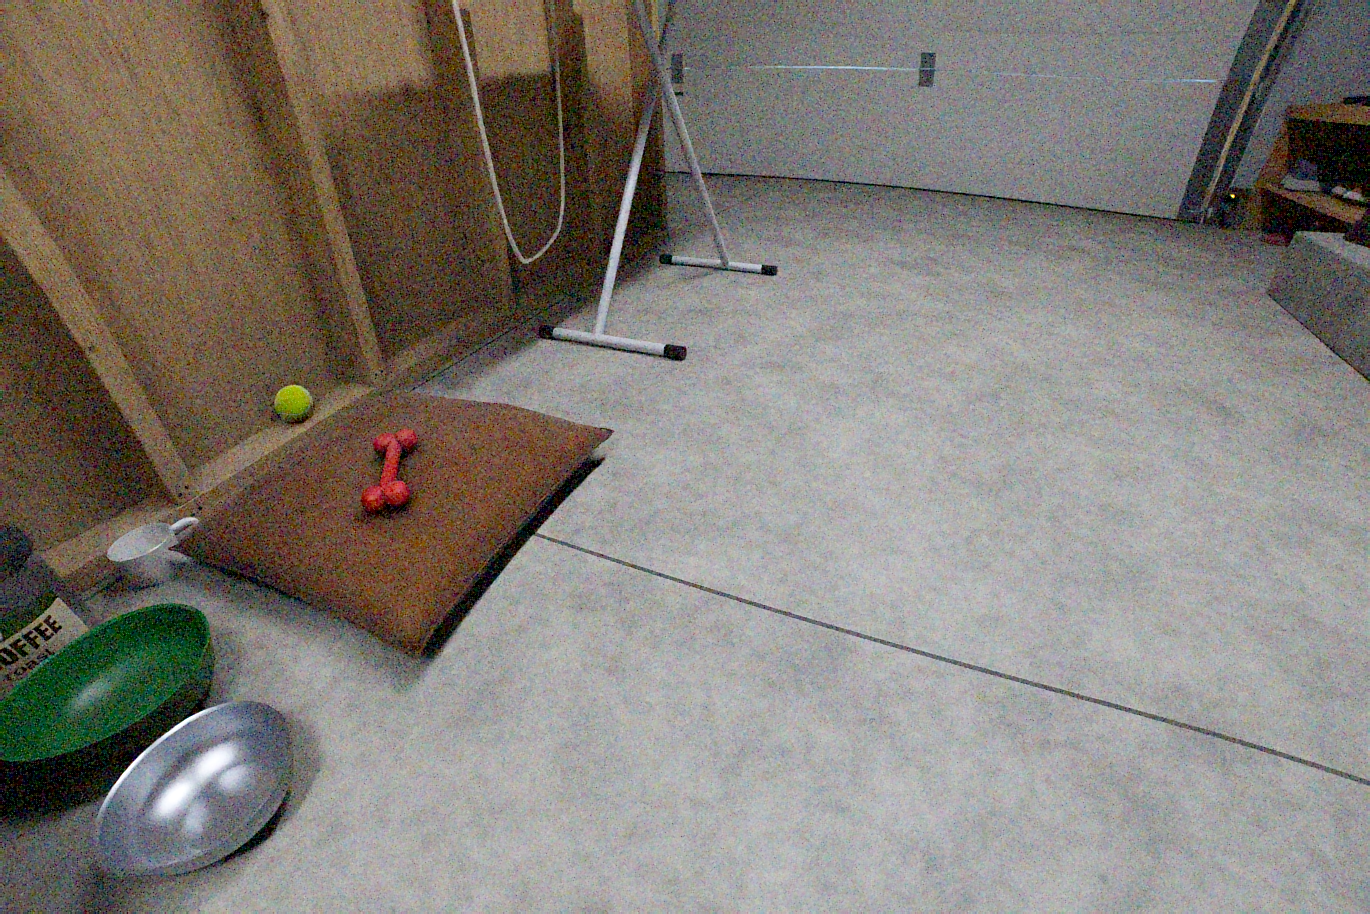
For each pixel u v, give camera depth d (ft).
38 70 2.216
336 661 2.163
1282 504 2.707
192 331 2.904
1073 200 8.243
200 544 2.415
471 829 1.660
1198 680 1.946
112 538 2.583
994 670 2.055
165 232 2.688
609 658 2.179
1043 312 4.824
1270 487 2.821
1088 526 2.649
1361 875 1.459
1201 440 3.199
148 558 2.421
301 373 3.550
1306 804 1.594
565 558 2.617
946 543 2.609
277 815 1.674
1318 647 2.027
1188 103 7.070
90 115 2.358
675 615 2.340
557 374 4.072
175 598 2.428
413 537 2.296
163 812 1.635
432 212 4.192
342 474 2.579
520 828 1.665
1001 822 1.618
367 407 3.174
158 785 1.665
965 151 8.549
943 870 1.524
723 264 5.737
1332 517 2.614
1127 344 4.296
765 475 3.066
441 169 4.162
